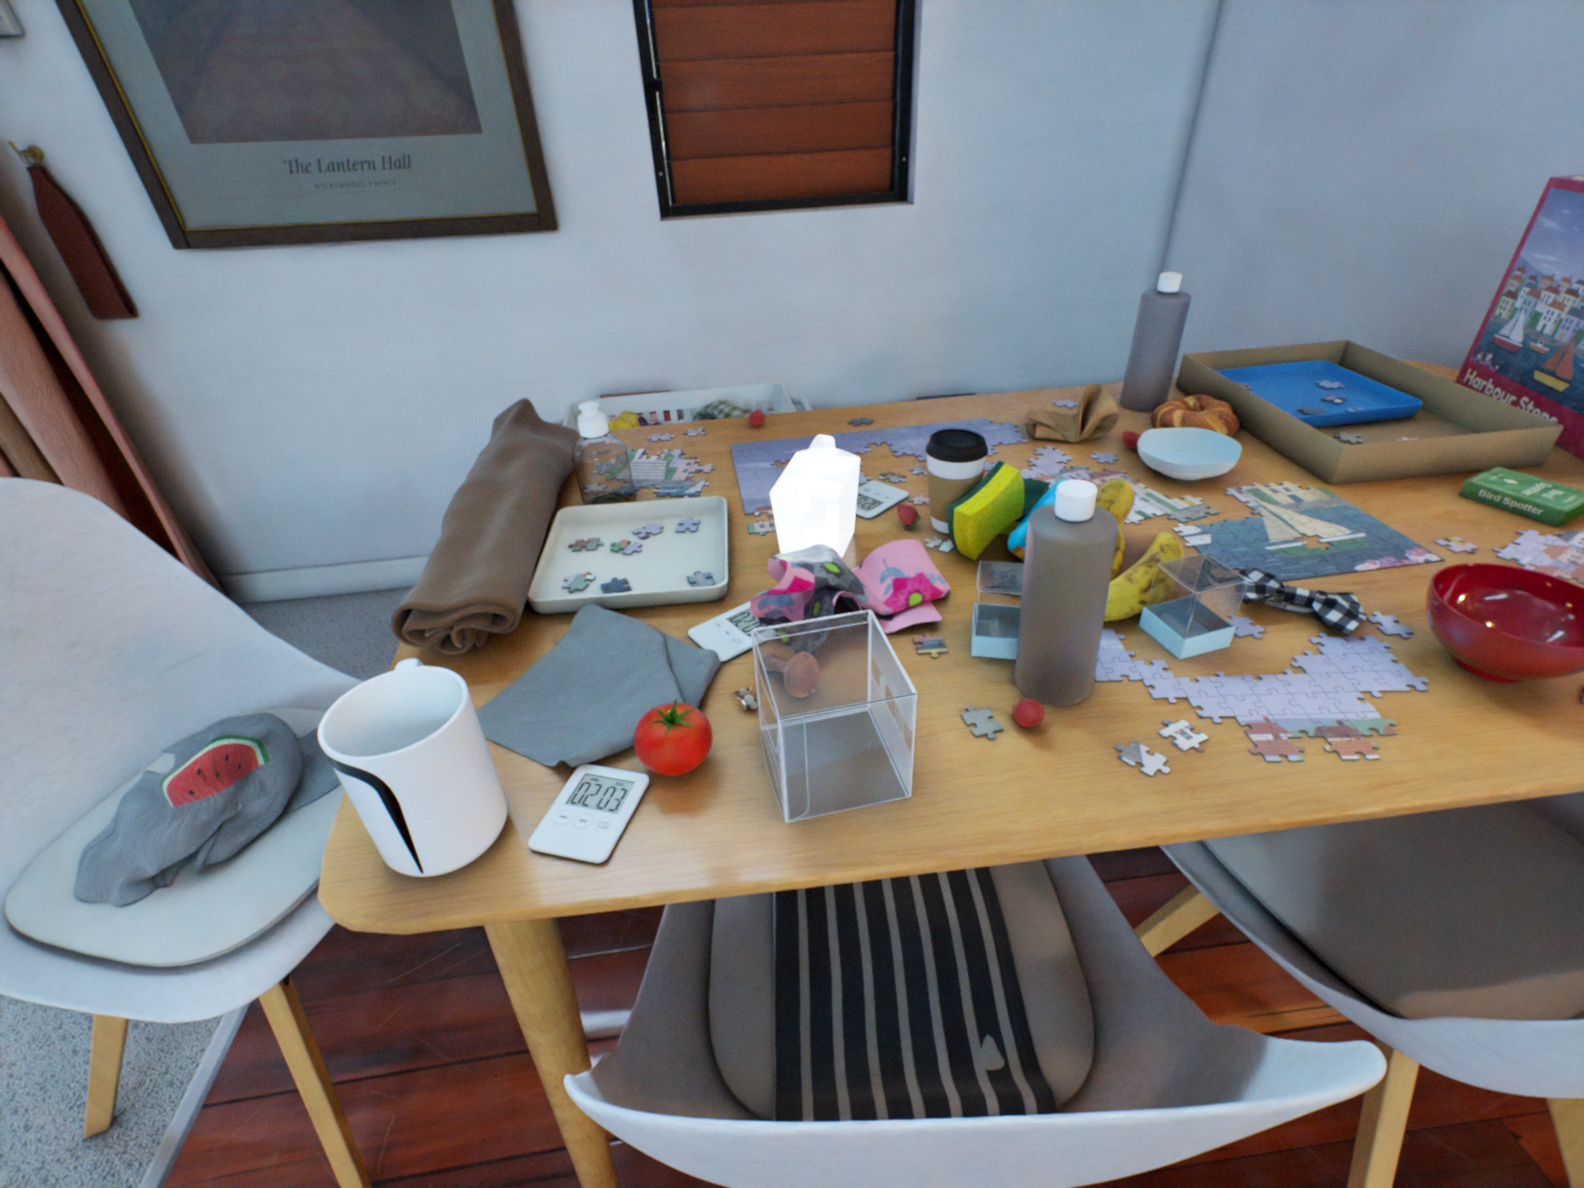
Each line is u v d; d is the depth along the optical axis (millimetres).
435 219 1730
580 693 675
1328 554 811
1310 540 839
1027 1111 632
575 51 1623
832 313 1980
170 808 868
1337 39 1439
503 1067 1144
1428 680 651
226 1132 1094
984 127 1796
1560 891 793
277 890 853
